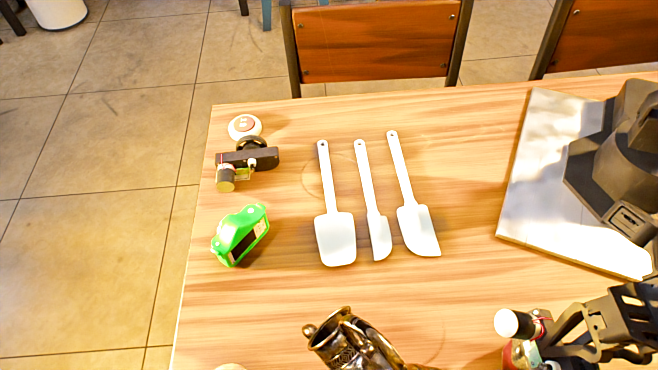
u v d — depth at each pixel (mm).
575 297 603
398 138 806
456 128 812
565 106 816
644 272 609
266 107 880
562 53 926
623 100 748
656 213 654
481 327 586
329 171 757
